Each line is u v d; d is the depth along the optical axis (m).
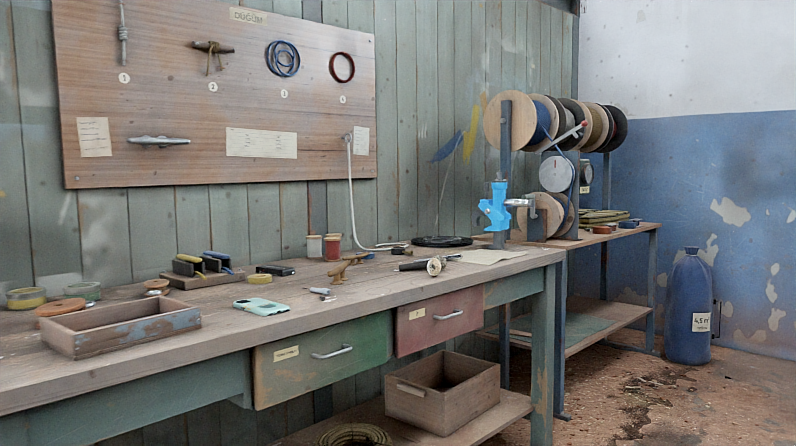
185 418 1.916
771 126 3.331
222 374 1.230
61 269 1.611
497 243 2.298
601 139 3.199
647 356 3.410
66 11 1.562
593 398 2.833
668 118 3.730
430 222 2.789
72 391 0.977
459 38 2.861
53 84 1.568
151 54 1.736
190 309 1.206
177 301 1.274
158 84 1.758
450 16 2.800
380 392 2.608
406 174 2.640
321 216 2.287
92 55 1.616
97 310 1.218
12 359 1.046
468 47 2.920
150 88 1.741
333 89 2.264
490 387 2.292
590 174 2.674
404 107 2.601
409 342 1.644
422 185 2.726
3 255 1.508
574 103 2.992
